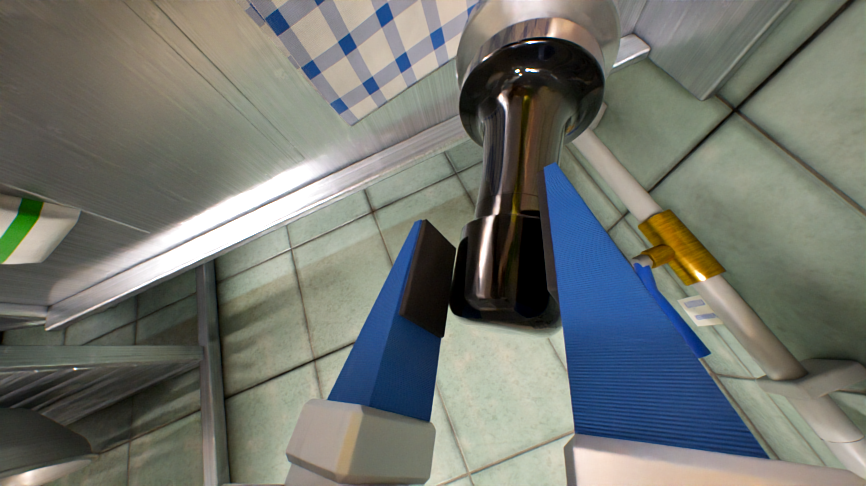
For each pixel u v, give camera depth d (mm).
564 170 506
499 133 82
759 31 183
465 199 543
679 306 381
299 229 599
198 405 506
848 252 199
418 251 74
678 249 277
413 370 64
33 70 141
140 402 532
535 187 72
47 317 285
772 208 230
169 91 169
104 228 235
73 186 197
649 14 242
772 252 244
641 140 322
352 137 248
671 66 243
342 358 483
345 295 523
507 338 441
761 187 231
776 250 241
